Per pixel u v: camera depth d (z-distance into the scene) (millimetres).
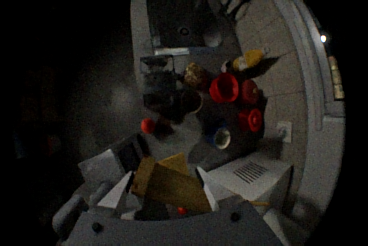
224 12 413
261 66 409
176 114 454
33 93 549
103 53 1129
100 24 1066
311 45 150
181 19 598
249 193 270
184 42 612
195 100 425
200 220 53
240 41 484
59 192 1018
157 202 1019
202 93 471
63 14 808
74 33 966
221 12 431
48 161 970
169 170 126
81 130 1126
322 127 168
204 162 489
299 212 225
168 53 431
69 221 165
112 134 1222
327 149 144
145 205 987
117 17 1114
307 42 145
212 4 458
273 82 368
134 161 1049
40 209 491
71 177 1092
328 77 141
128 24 1163
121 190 92
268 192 251
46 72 680
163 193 107
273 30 269
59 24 826
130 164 1042
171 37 594
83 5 916
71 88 1055
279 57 297
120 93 1218
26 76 408
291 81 275
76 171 1115
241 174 377
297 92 259
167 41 592
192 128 470
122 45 1176
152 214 853
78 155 1122
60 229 120
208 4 459
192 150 475
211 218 54
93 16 1014
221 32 475
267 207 261
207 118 481
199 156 483
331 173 112
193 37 621
